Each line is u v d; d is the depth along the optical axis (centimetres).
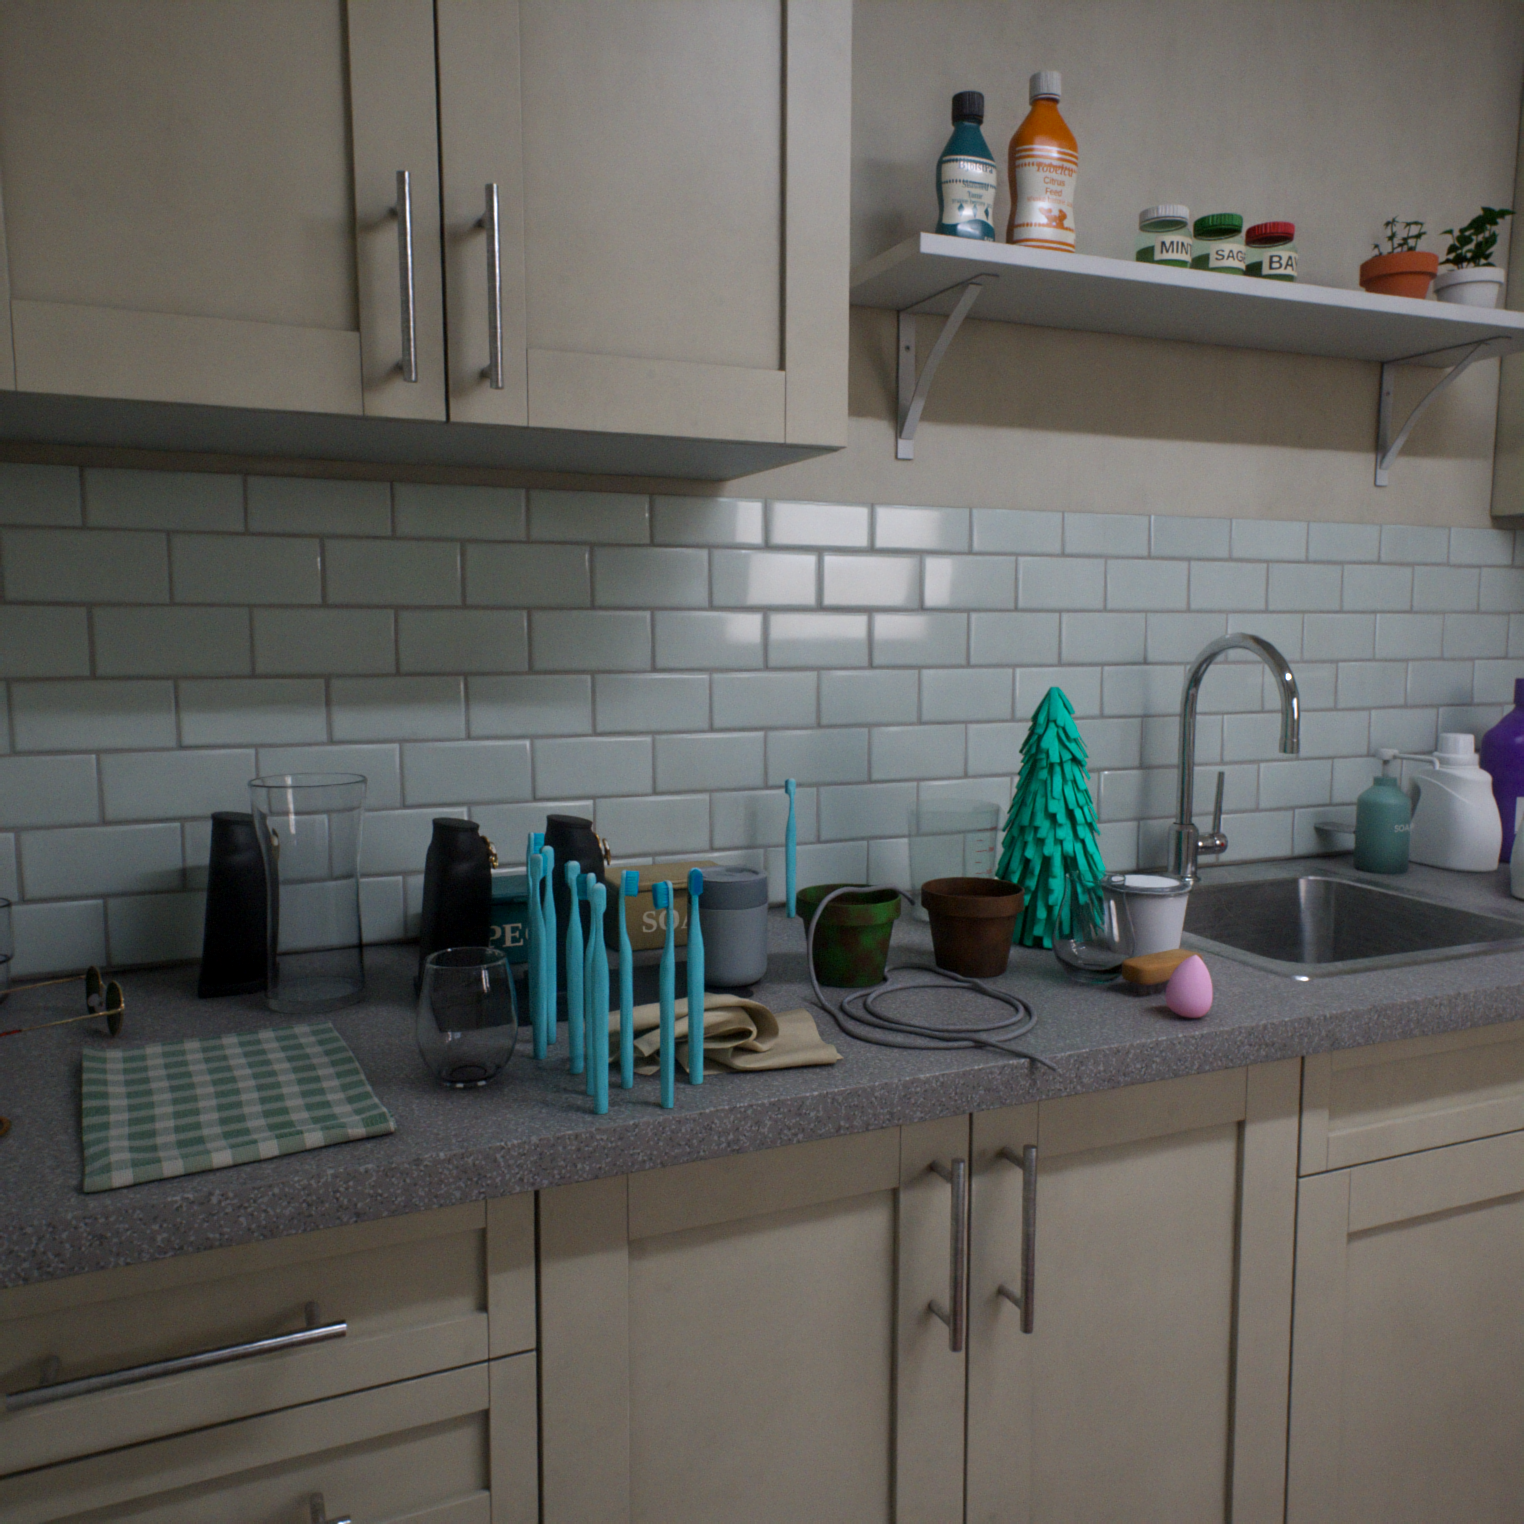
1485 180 205.2
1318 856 205.6
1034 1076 110.4
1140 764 188.9
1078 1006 124.9
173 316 104.1
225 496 136.1
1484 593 213.5
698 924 102.5
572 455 135.3
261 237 106.8
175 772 136.9
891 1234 111.8
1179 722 183.3
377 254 109.7
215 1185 85.3
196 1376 89.3
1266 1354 130.4
